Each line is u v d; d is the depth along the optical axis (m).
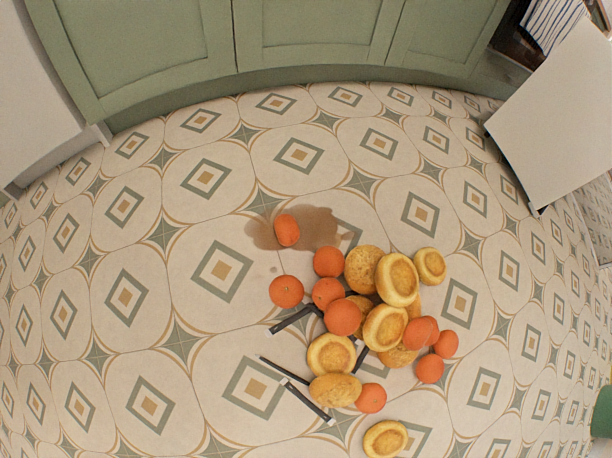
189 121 0.515
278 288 0.349
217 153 0.478
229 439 0.285
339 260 0.361
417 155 0.530
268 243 0.412
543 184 0.437
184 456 0.259
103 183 0.432
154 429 0.270
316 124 0.533
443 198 0.488
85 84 0.279
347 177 0.479
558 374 0.339
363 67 0.587
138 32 0.257
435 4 0.334
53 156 0.410
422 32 0.427
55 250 0.357
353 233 0.434
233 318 0.362
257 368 0.336
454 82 0.688
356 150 0.511
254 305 0.373
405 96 0.636
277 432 0.298
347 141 0.520
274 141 0.501
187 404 0.299
